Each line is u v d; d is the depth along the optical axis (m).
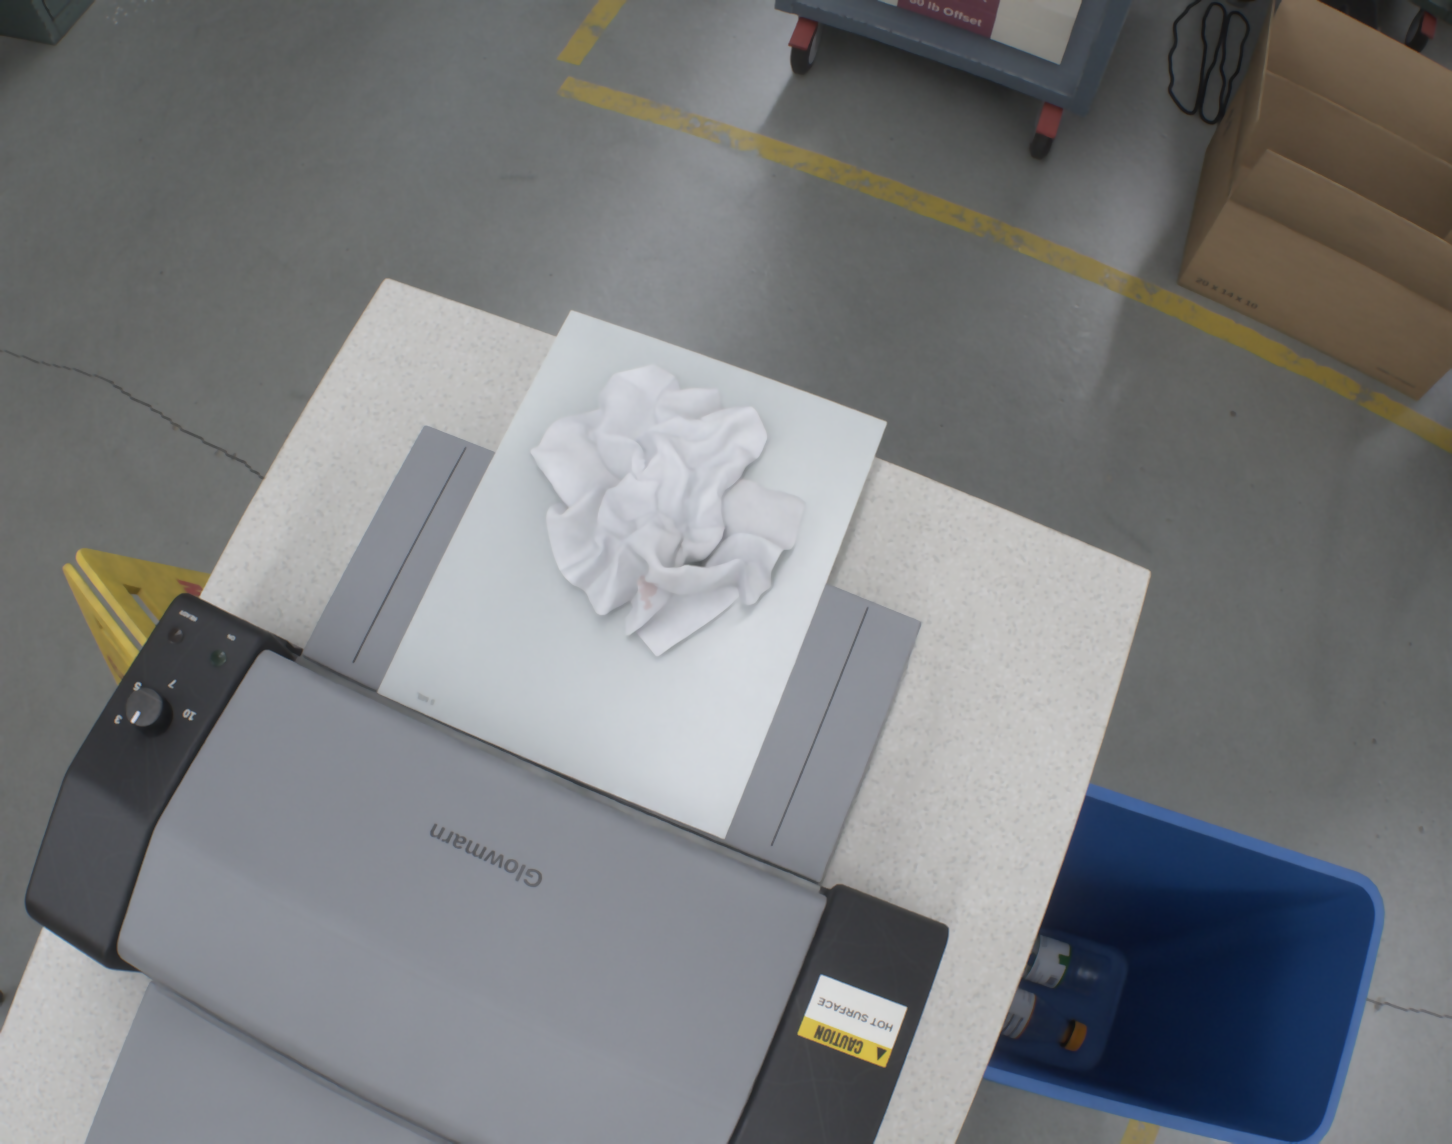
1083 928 1.495
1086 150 2.010
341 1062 0.582
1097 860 1.188
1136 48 2.115
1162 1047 1.319
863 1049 0.585
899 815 0.750
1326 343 1.854
